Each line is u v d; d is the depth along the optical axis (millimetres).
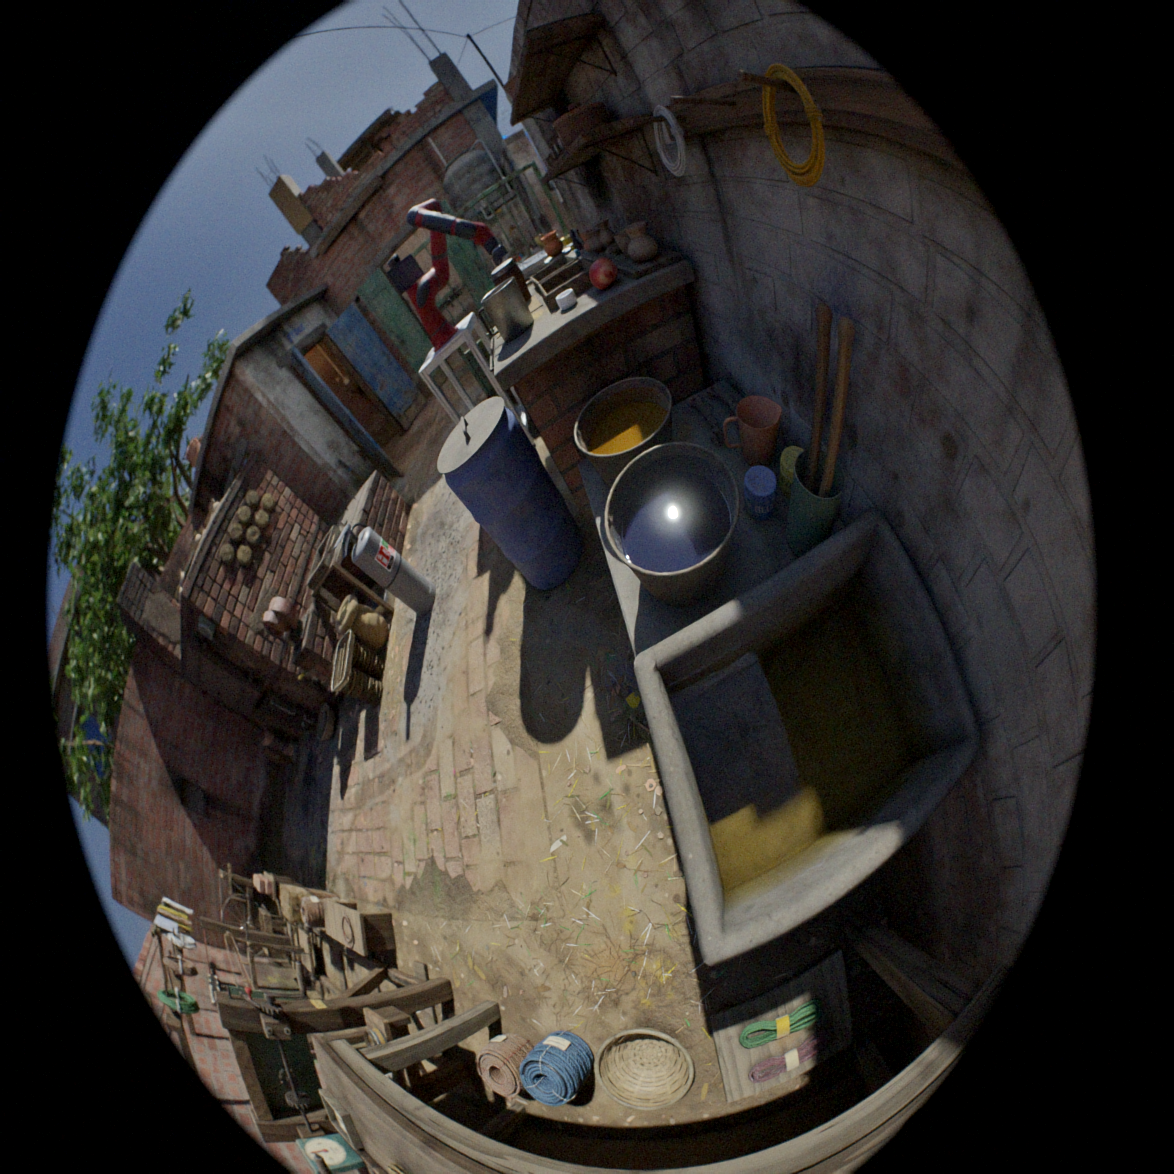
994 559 114
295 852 1890
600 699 1199
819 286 292
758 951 588
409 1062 387
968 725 170
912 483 271
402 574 1745
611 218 931
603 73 255
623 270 718
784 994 436
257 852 1739
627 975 733
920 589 289
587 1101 495
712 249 526
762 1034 394
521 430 1088
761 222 321
